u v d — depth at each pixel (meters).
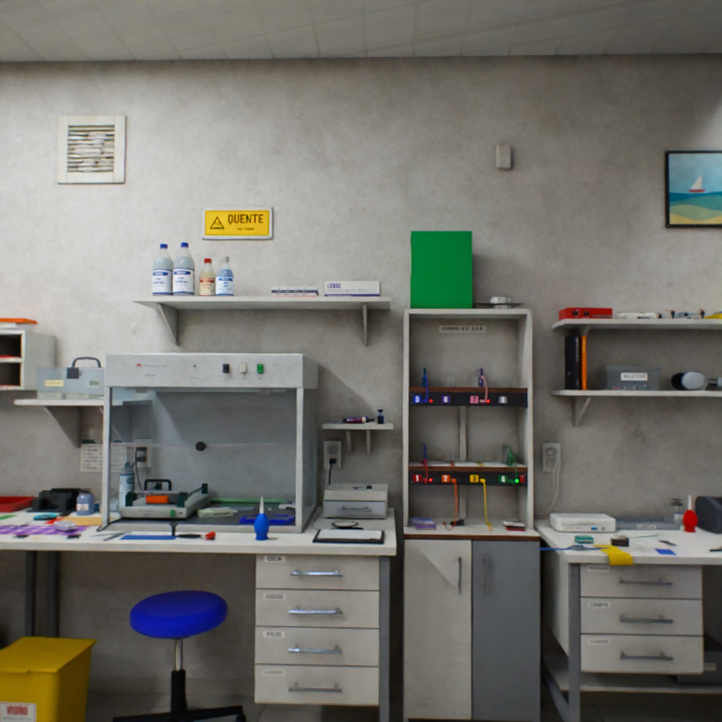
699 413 2.676
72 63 2.829
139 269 2.784
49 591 2.693
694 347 2.687
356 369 2.734
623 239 2.714
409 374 2.717
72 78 2.826
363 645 2.040
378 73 2.778
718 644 2.431
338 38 2.633
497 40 2.641
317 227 2.763
